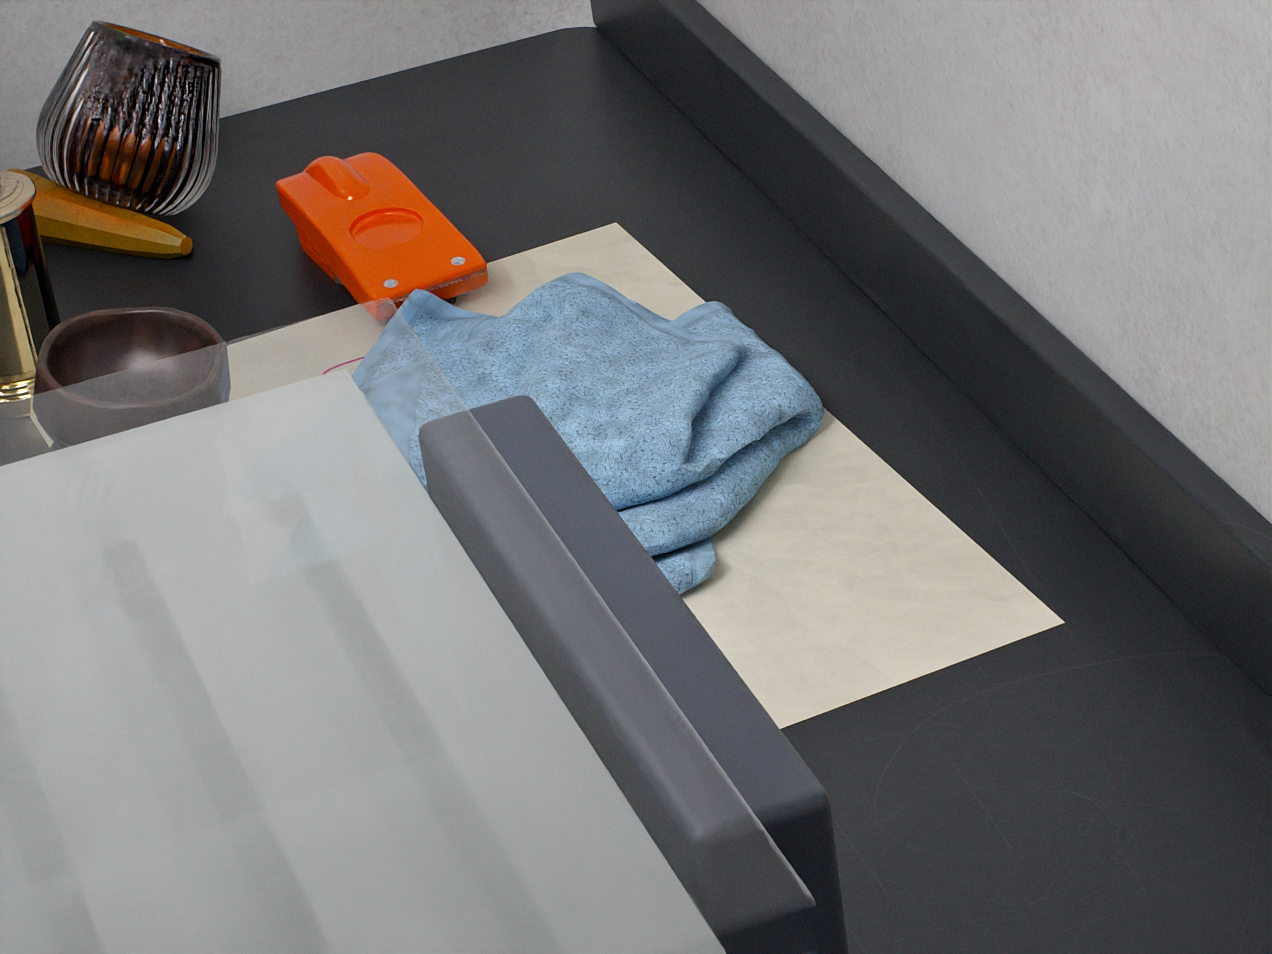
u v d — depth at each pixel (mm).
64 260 1643
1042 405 1335
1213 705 1207
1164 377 1257
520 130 1708
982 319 1372
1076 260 1307
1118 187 1248
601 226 1602
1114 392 1288
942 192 1426
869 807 1180
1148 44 1187
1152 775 1175
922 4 1386
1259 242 1147
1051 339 1330
